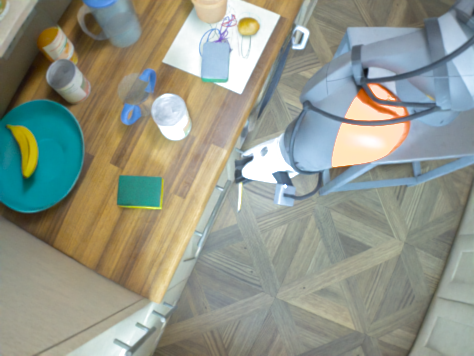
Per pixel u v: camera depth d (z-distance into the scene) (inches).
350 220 70.90
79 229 35.34
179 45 38.64
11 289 19.41
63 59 33.88
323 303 68.23
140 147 36.75
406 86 42.51
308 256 69.74
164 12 39.36
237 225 70.68
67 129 36.18
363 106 21.18
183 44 38.66
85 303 24.39
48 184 35.71
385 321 67.56
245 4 39.54
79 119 37.24
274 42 38.75
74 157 35.83
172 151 36.70
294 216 71.01
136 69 38.17
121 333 26.60
